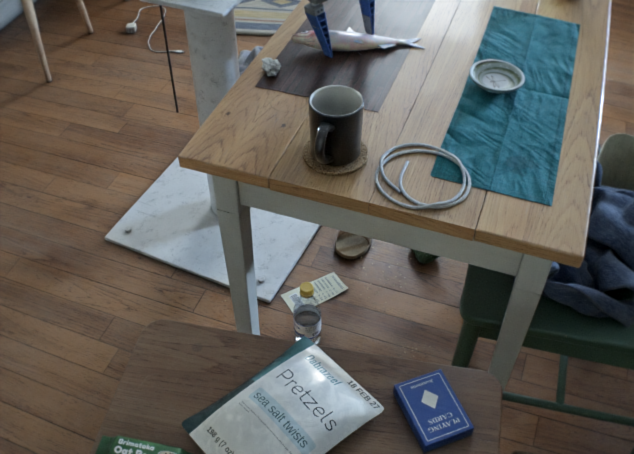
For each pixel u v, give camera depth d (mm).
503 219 999
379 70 1258
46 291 1891
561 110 1172
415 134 1132
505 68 1232
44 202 2133
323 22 1232
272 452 806
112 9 2950
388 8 1413
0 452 1562
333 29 1358
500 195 1033
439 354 1729
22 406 1647
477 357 1720
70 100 2496
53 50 2739
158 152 2279
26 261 1968
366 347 1750
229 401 854
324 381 870
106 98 2495
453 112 1171
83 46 2749
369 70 1258
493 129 1137
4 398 1662
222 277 1898
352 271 1918
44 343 1774
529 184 1046
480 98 1196
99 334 1791
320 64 1274
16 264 1961
